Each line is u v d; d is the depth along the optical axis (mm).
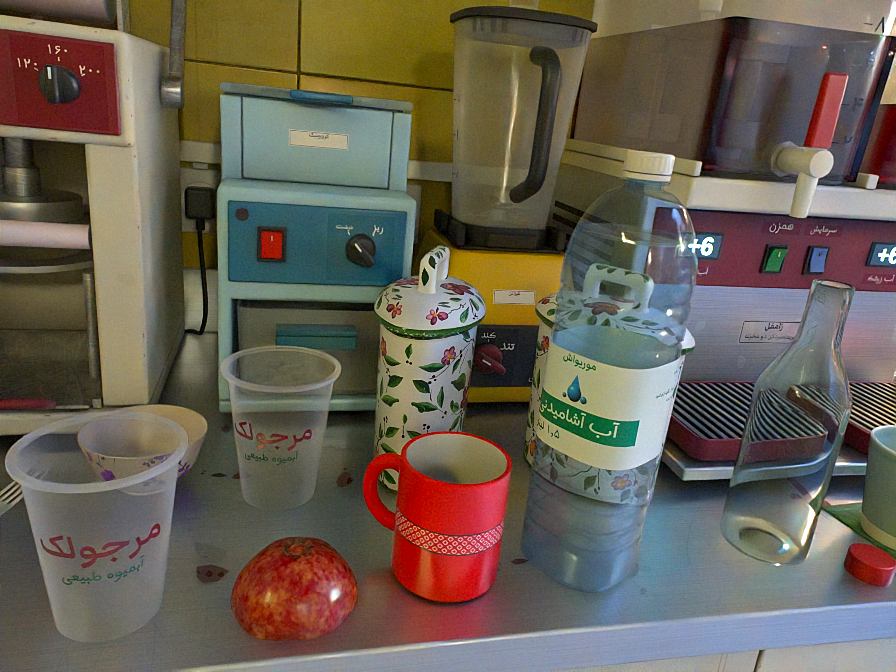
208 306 947
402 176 738
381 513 526
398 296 581
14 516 536
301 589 445
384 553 533
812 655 578
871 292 847
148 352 653
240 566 503
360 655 439
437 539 469
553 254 799
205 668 416
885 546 613
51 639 426
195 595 472
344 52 893
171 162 781
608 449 471
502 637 463
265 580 448
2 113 549
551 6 934
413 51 912
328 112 700
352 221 673
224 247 657
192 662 418
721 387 808
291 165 709
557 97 684
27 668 405
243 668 421
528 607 491
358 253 658
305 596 444
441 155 966
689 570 552
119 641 429
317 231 669
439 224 848
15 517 535
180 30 726
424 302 570
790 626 523
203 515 557
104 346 632
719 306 803
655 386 467
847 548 606
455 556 473
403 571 492
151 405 623
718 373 835
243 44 864
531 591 508
